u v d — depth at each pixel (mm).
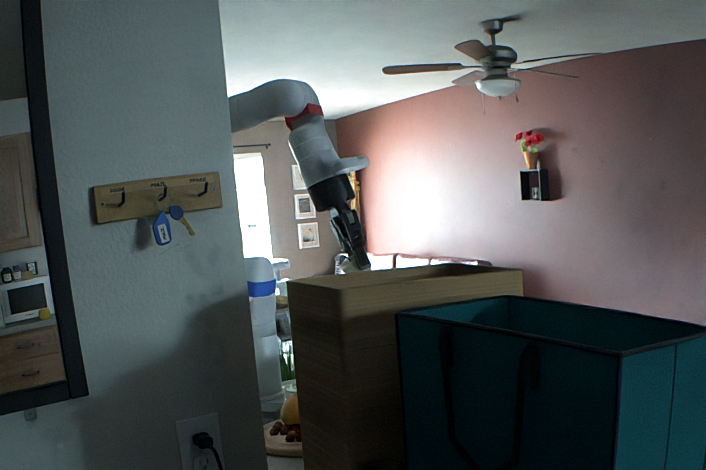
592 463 599
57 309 892
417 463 858
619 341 745
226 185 959
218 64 890
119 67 834
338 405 922
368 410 909
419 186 6096
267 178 7018
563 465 634
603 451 583
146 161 898
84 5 780
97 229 901
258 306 1532
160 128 890
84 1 778
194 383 1036
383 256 6456
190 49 866
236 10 2799
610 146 3975
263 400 1596
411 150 6035
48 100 810
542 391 633
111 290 937
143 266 946
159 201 912
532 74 4368
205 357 1030
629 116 3737
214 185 938
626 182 3960
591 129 4070
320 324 915
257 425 1103
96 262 915
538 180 4704
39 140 806
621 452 578
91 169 869
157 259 952
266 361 1589
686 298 3805
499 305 887
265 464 1131
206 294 1000
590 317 775
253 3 2715
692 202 3534
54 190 838
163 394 1020
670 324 674
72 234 888
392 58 4114
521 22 3130
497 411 700
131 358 981
